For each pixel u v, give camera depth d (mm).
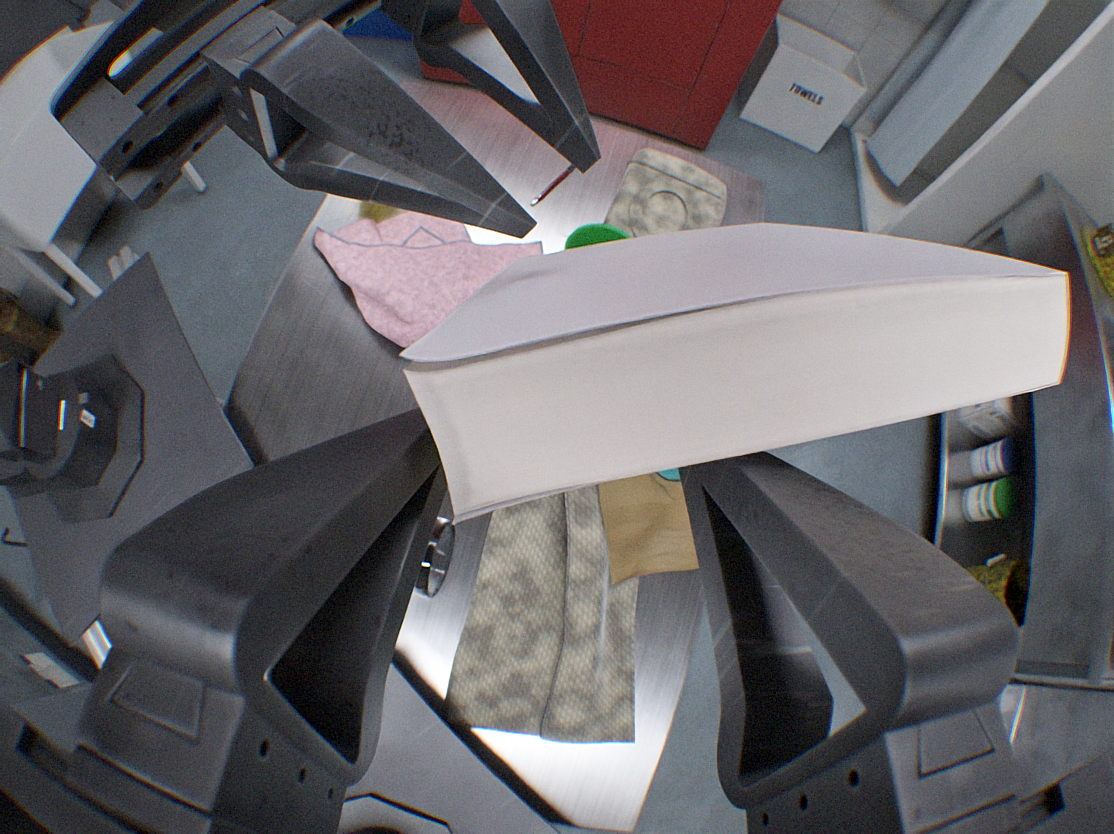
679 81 1517
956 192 1304
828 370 71
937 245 100
